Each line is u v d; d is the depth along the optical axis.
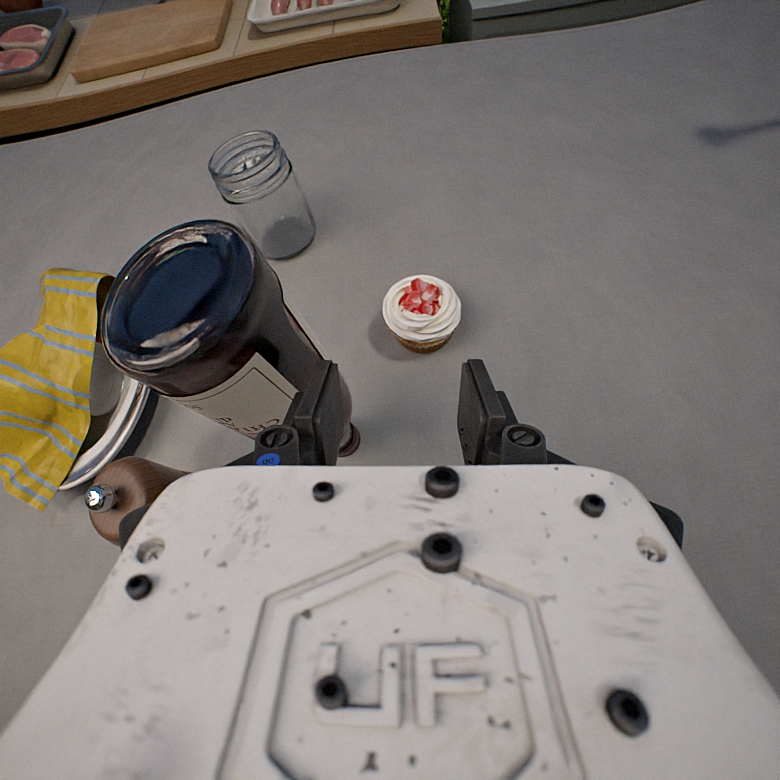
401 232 0.395
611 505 0.061
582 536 0.056
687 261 0.348
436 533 0.054
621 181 0.392
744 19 0.474
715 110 0.420
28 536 0.332
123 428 0.313
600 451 0.299
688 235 0.359
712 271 0.341
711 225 0.360
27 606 0.308
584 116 0.439
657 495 0.281
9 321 0.443
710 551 0.260
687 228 0.362
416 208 0.405
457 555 0.050
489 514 0.060
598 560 0.052
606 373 0.320
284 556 0.053
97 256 0.458
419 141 0.446
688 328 0.324
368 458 0.321
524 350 0.336
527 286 0.357
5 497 0.351
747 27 0.467
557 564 0.052
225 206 0.448
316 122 0.489
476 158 0.424
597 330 0.334
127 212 0.481
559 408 0.316
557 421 0.312
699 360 0.312
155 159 0.519
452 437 0.319
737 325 0.319
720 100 0.426
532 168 0.411
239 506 0.062
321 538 0.056
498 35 0.726
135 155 0.535
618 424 0.305
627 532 0.056
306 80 0.541
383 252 0.389
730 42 0.462
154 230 0.455
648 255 0.355
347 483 0.067
